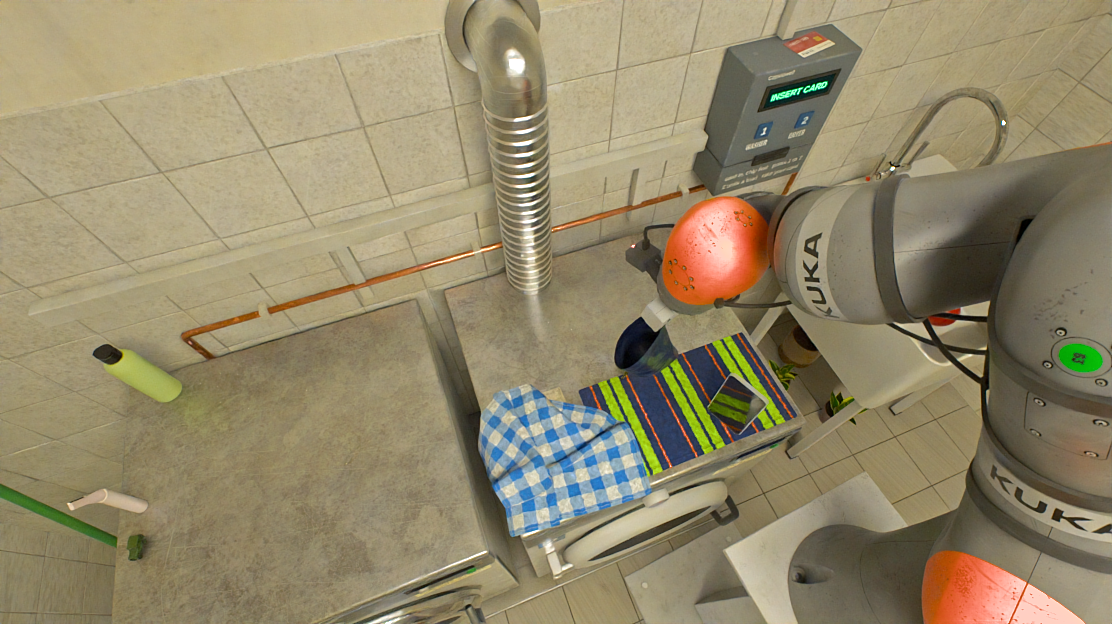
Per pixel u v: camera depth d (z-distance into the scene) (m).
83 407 1.114
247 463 0.939
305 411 0.993
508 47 0.685
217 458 0.943
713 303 0.684
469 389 1.741
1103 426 0.295
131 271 0.882
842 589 0.749
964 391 2.047
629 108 0.993
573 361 1.055
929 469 1.909
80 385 1.057
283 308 1.046
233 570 0.844
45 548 1.463
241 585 0.833
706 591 1.677
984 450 0.446
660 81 0.967
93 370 1.036
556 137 0.985
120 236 0.822
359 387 1.021
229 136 0.757
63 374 1.016
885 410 2.033
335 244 0.954
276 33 0.677
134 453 0.947
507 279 1.166
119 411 1.168
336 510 0.896
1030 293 0.296
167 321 1.003
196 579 0.837
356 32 0.711
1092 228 0.280
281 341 1.076
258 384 1.023
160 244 0.860
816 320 1.539
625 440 0.931
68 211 0.760
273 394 1.012
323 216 0.936
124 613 0.810
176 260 0.897
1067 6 1.234
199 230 0.866
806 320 1.588
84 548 1.590
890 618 0.670
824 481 1.883
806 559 0.848
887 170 1.427
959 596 0.488
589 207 1.191
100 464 1.309
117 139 0.705
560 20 0.798
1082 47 1.386
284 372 1.038
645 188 1.209
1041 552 0.421
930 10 1.076
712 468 1.002
